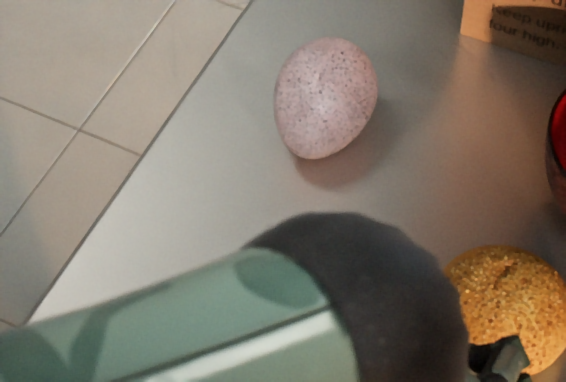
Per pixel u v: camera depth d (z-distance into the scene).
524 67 0.896
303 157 0.837
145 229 0.834
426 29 0.922
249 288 0.370
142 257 0.821
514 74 0.893
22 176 1.941
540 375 0.757
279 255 0.385
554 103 0.792
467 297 0.753
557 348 0.746
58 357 0.336
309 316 0.368
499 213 0.826
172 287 0.370
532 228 0.818
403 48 0.913
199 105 0.892
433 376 0.378
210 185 0.852
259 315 0.363
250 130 0.877
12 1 2.159
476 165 0.849
